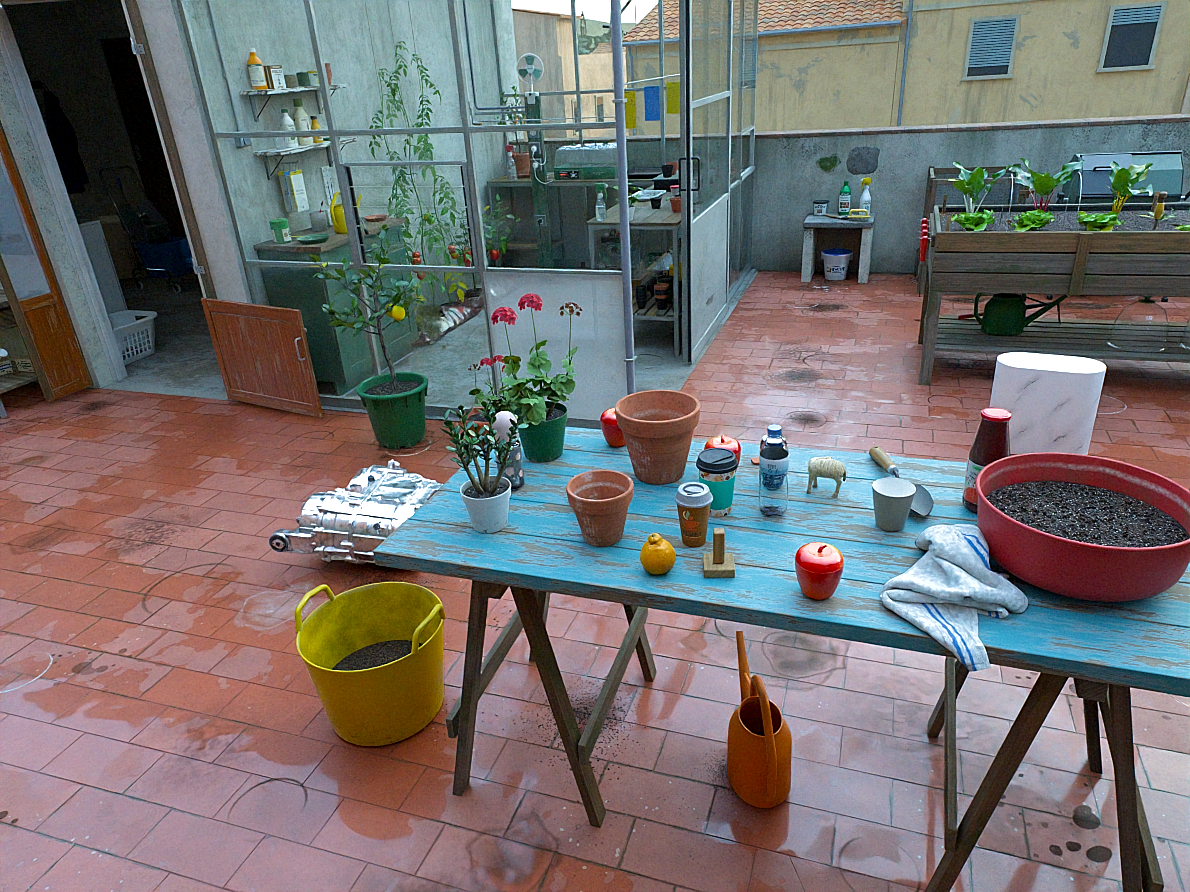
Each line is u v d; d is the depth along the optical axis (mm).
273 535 2982
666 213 4981
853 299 5927
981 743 2169
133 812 2125
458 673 2522
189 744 2325
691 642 2592
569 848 1947
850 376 4573
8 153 4460
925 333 4281
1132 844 1518
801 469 1981
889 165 6234
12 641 2809
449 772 2174
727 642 2583
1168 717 2224
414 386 4064
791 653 2521
